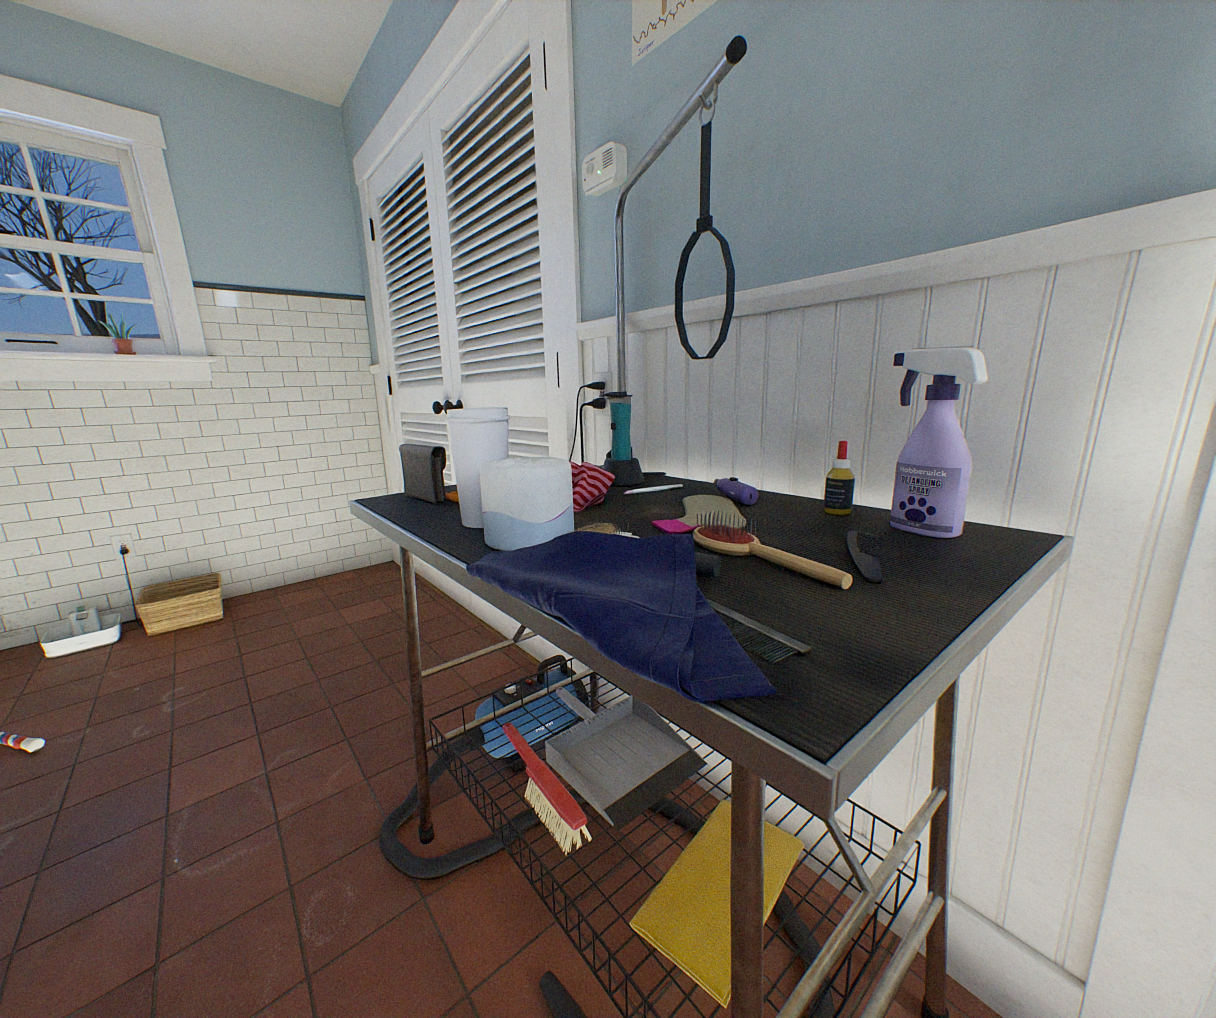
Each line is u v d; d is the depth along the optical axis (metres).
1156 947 0.646
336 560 2.859
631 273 1.170
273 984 0.873
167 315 2.282
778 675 0.334
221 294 2.351
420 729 1.048
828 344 0.844
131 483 2.265
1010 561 0.525
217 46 2.103
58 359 2.056
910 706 0.308
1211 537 0.553
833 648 0.365
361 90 2.265
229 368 2.413
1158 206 0.543
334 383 2.705
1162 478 0.584
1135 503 0.601
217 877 1.067
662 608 0.414
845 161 0.779
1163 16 0.535
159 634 2.191
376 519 0.828
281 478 2.623
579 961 0.881
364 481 2.885
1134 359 0.584
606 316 1.260
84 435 2.152
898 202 0.733
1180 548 0.582
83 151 2.092
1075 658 0.666
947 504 0.592
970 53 0.652
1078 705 0.672
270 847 1.128
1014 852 0.762
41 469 2.095
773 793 1.074
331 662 1.904
